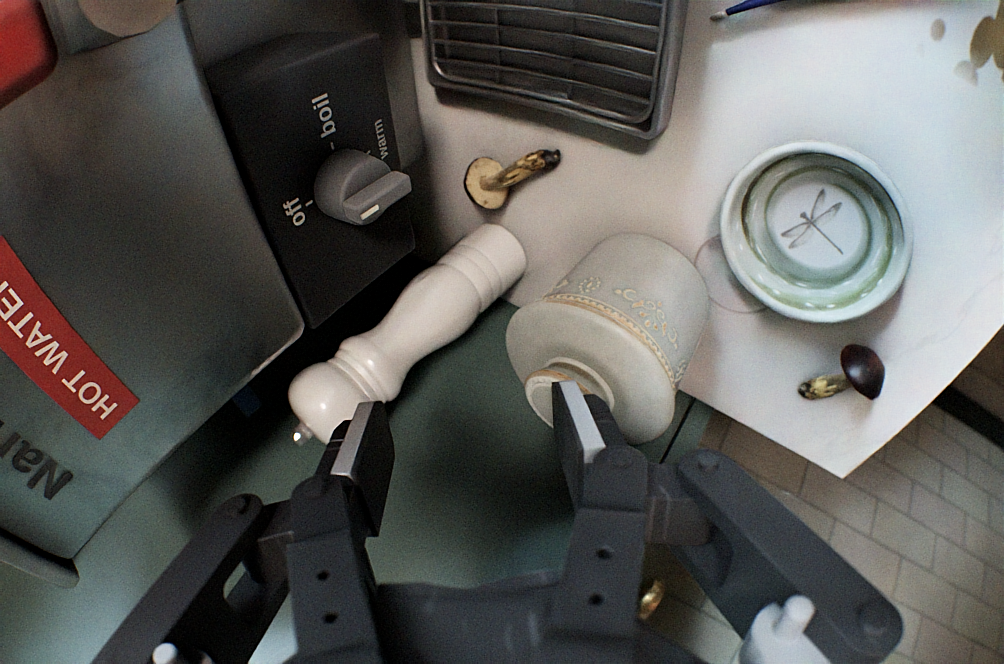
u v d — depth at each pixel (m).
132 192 0.112
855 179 0.150
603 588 0.059
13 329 0.091
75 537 0.131
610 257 0.251
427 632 0.060
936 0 0.083
